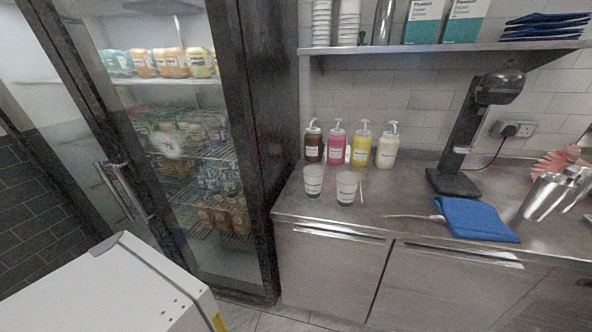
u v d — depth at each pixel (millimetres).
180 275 622
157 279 612
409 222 745
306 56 1075
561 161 928
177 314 526
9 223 1016
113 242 729
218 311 655
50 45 632
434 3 760
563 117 953
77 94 710
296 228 796
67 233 1239
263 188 815
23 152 985
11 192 1011
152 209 977
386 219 761
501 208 803
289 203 855
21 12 597
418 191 914
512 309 788
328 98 1160
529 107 963
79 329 501
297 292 1098
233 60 524
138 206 895
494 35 865
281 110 905
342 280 943
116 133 774
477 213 747
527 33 705
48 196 1141
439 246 706
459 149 885
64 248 1233
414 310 932
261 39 644
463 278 756
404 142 1187
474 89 784
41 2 566
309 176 806
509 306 775
